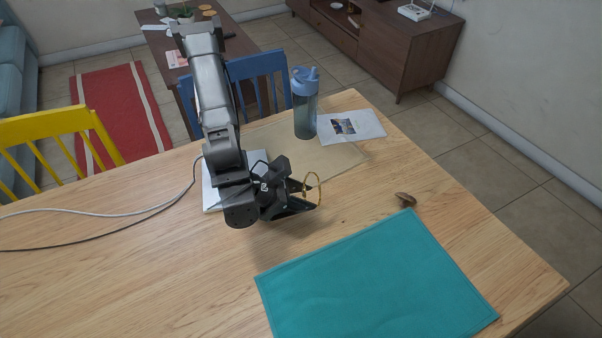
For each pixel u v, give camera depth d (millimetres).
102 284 698
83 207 833
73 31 2635
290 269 718
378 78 2337
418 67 2127
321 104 1125
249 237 775
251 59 1097
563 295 1423
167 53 1940
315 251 747
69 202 844
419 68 2139
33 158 1773
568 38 1584
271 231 786
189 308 665
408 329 636
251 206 551
